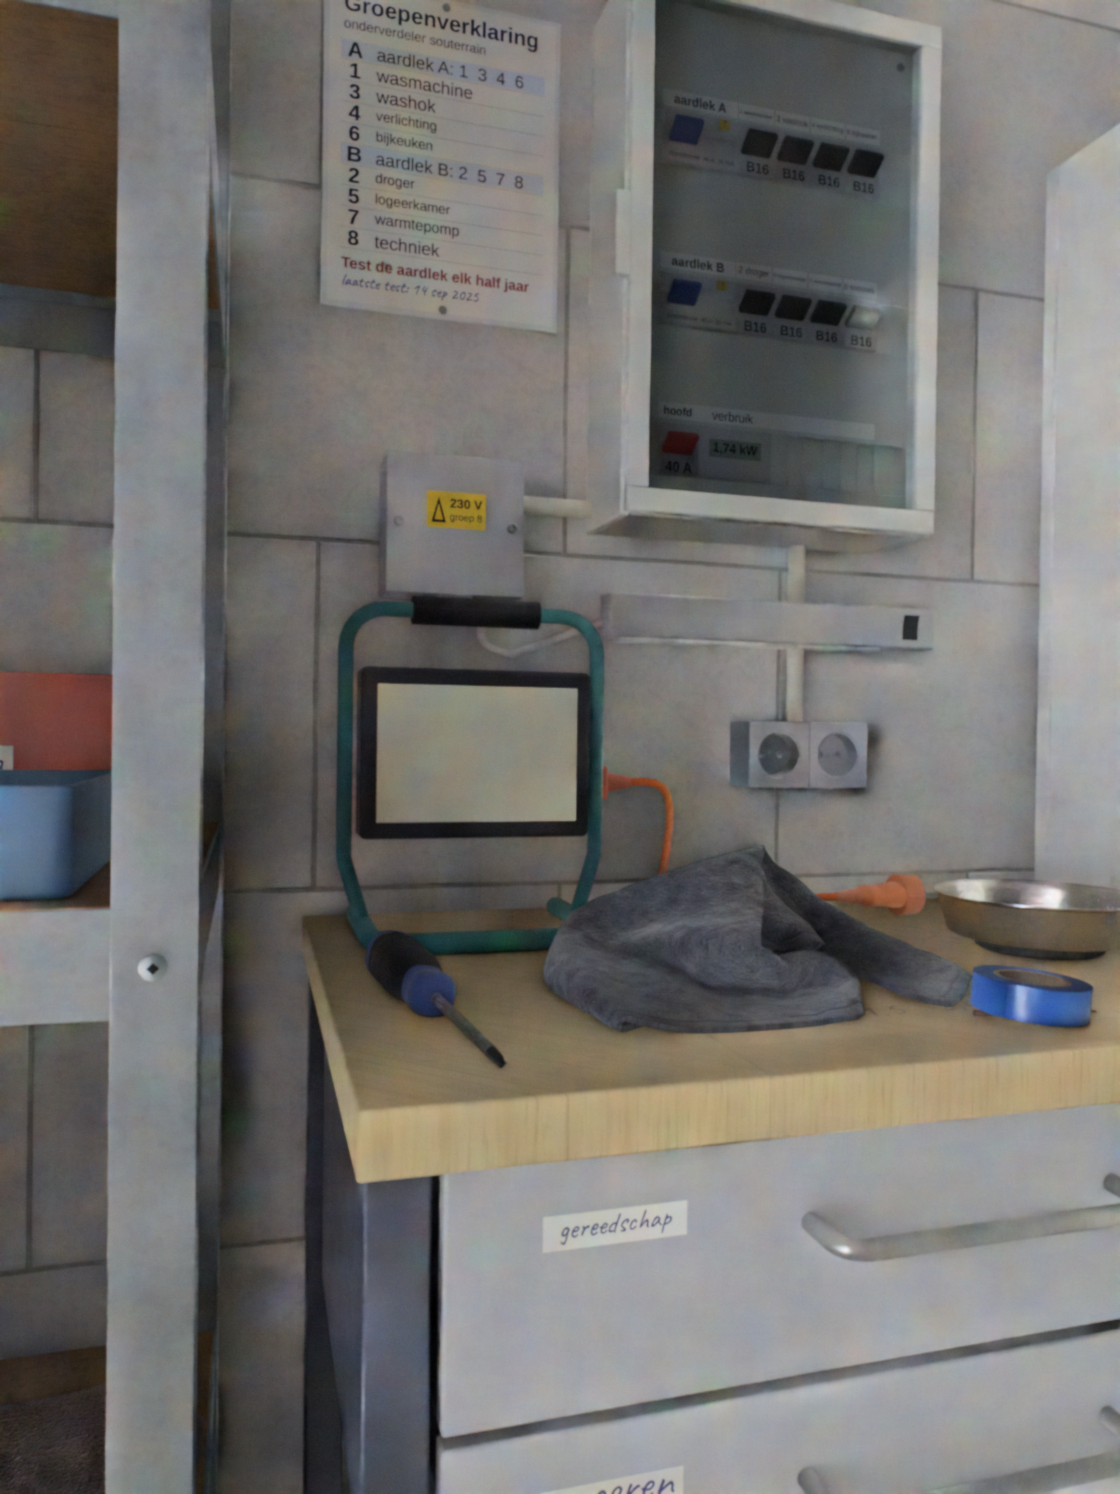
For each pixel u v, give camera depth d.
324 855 0.903
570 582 0.962
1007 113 1.089
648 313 0.869
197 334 0.447
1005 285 1.091
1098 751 1.004
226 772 0.880
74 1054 0.850
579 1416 0.487
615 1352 0.482
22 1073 0.839
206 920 0.586
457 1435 0.472
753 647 1.001
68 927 0.437
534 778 0.816
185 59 0.444
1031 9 1.095
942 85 1.066
